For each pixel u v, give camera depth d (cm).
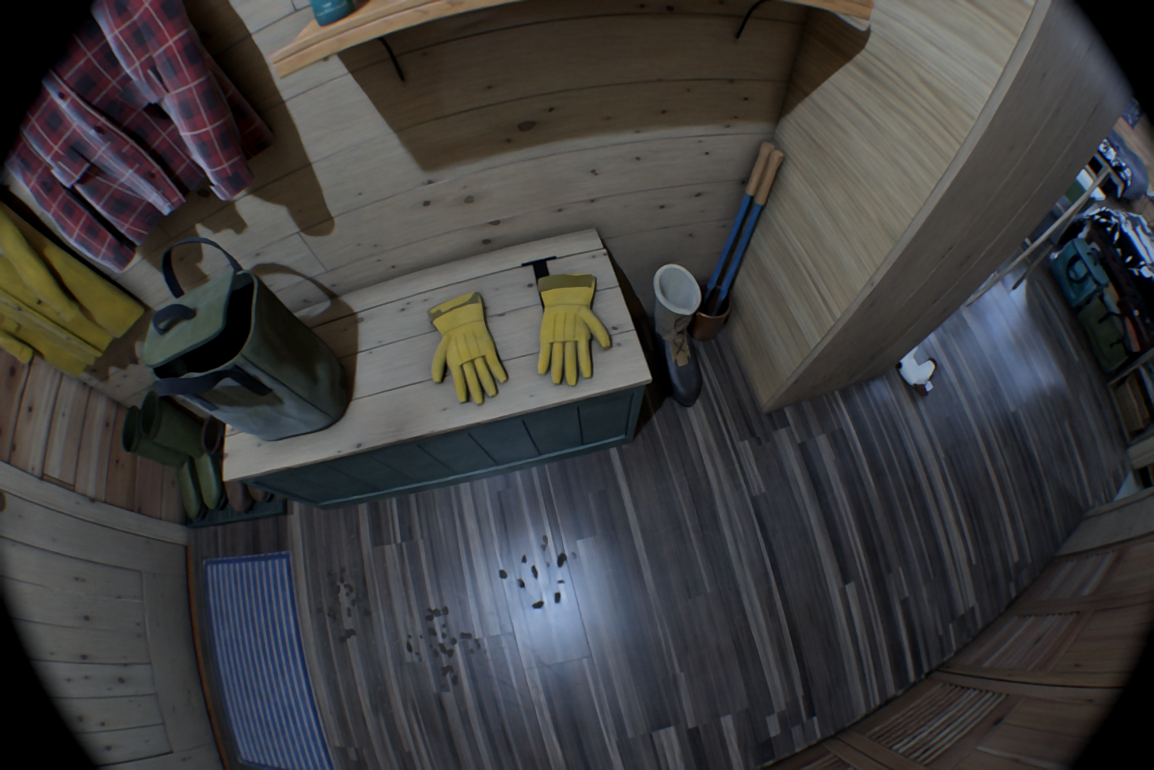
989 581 92.8
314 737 82.6
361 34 30.4
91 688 37.7
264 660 92.3
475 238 89.5
